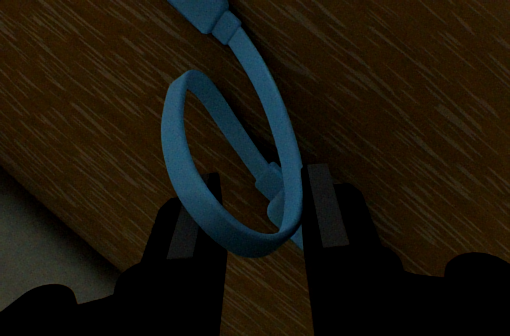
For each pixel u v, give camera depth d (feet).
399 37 0.409
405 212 0.463
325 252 0.280
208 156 0.505
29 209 0.661
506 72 0.390
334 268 0.254
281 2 0.429
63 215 0.599
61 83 0.530
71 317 0.240
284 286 0.534
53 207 0.600
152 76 0.493
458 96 0.410
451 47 0.398
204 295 0.292
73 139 0.552
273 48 0.446
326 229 0.295
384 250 0.263
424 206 0.455
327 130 0.458
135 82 0.501
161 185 0.536
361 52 0.423
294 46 0.439
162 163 0.525
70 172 0.570
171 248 0.292
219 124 0.473
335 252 0.280
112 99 0.517
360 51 0.423
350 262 0.257
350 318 0.219
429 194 0.449
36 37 0.519
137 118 0.515
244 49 0.433
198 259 0.282
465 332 0.226
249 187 0.504
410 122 0.432
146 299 0.245
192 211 0.300
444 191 0.444
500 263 0.239
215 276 0.333
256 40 0.448
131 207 0.560
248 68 0.431
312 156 0.471
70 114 0.541
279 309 0.547
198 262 0.283
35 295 0.244
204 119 0.492
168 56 0.480
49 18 0.506
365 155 0.455
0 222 0.614
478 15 0.381
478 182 0.430
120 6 0.476
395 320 0.214
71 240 0.666
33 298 0.241
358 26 0.416
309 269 0.336
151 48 0.482
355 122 0.447
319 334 0.302
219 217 0.295
